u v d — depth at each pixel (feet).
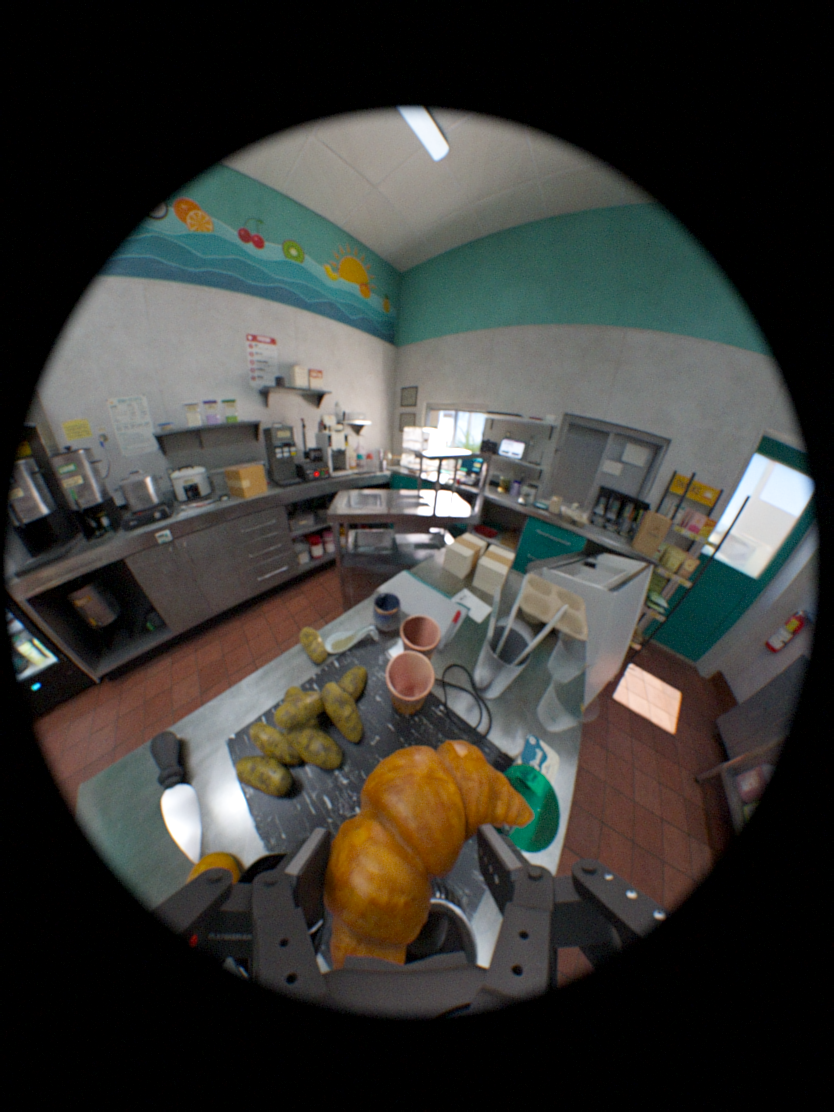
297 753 0.785
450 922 0.375
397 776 0.271
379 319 6.337
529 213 2.707
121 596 3.396
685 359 2.384
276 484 5.373
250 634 4.538
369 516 3.600
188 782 0.595
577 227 2.431
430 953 0.305
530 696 1.201
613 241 2.163
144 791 0.480
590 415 4.406
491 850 0.180
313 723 0.921
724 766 1.502
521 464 6.296
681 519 3.298
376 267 5.149
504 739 0.990
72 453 1.529
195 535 3.458
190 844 0.407
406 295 6.219
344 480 6.129
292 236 3.125
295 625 5.012
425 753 0.319
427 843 0.195
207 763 0.690
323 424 5.399
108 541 2.347
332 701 0.937
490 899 0.442
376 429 8.699
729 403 2.044
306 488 5.251
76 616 2.113
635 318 2.731
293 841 0.554
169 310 2.295
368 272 5.082
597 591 2.316
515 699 1.189
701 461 2.873
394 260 5.188
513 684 1.278
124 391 2.326
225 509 3.802
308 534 6.806
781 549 1.967
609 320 3.126
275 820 0.599
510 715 1.104
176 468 3.844
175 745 0.653
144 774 0.530
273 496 4.610
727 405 2.089
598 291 2.957
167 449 3.519
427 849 0.190
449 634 1.569
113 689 2.446
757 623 2.434
